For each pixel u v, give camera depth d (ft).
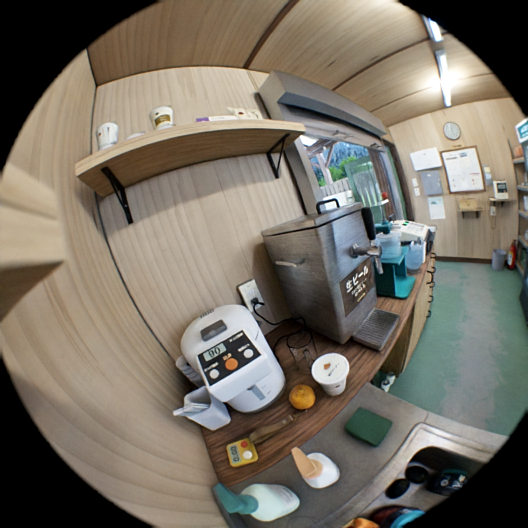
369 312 1.822
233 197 1.977
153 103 1.144
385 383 2.646
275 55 1.460
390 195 4.715
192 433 0.847
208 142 1.310
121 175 1.000
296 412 1.063
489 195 2.794
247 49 1.197
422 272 2.156
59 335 0.283
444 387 1.829
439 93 1.782
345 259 1.439
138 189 1.339
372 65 1.585
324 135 2.339
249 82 1.813
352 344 1.596
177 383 1.340
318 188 2.314
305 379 1.391
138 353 0.996
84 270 0.688
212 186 1.817
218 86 1.565
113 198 1.180
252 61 1.524
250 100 1.894
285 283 2.067
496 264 3.051
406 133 4.880
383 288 2.084
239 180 1.994
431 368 2.485
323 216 1.253
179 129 0.977
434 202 5.487
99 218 1.093
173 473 0.311
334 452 0.620
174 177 1.553
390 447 0.479
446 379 1.955
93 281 0.775
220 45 0.959
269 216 2.275
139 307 1.445
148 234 1.474
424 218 6.324
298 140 2.067
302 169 2.203
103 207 1.122
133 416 0.464
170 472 0.303
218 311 1.350
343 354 1.519
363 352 1.428
